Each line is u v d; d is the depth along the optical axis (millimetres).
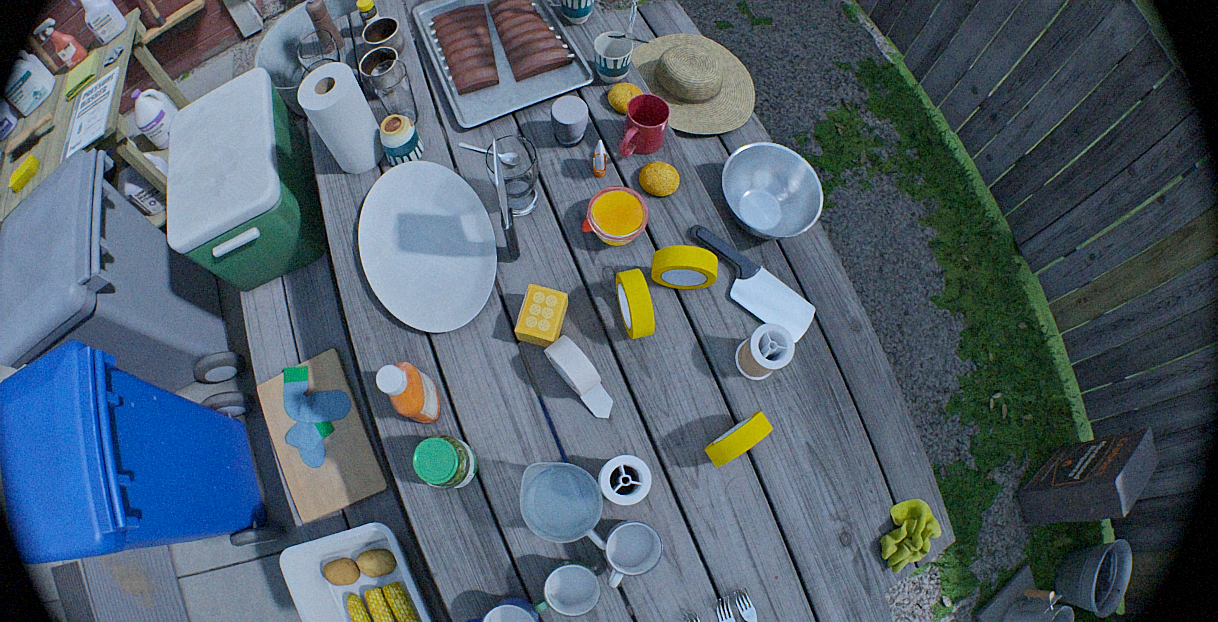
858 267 1886
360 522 1179
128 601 1364
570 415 961
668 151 1121
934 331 1826
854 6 2312
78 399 793
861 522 1214
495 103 1140
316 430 1210
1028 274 1918
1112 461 1216
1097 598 1315
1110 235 1375
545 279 1031
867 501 1230
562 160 1105
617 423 960
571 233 1059
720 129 1496
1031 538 1588
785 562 892
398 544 1047
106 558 1402
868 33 2258
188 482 1159
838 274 1403
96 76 1141
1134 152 1146
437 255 1031
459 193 1059
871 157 2031
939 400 1731
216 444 1384
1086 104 1288
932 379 1772
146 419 1057
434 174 1067
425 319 982
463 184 1054
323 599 1070
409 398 804
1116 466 1174
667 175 1063
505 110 1113
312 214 1314
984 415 1733
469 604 855
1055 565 1543
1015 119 1666
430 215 1055
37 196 913
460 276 1020
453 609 851
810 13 2266
